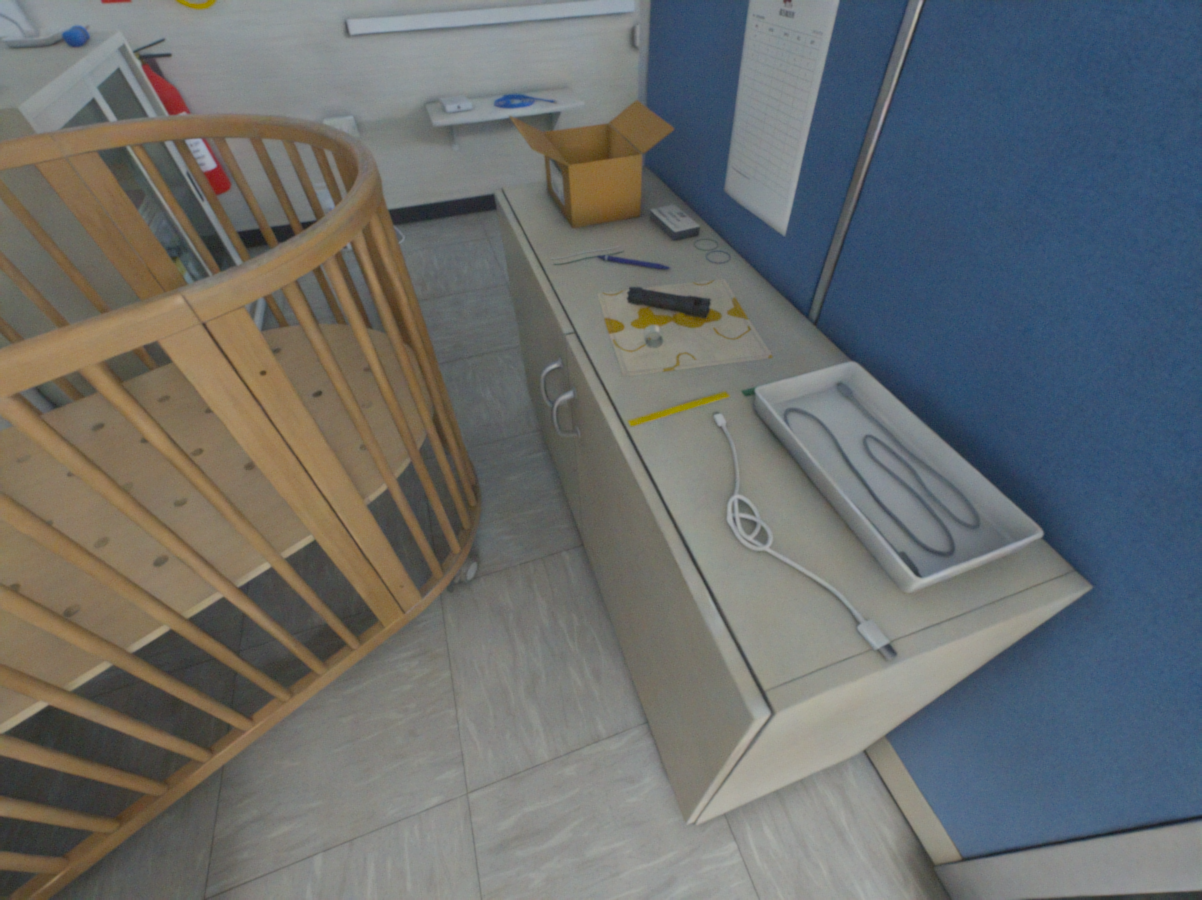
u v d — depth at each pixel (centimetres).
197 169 103.7
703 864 93.6
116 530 90.0
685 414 70.4
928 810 89.1
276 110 219.4
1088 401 49.7
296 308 67.2
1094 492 51.2
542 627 123.0
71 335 52.2
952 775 81.0
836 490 57.9
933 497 59.6
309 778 103.5
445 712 111.0
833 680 47.2
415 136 241.5
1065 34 44.5
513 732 108.2
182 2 188.1
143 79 162.6
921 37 56.1
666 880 92.2
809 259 81.6
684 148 110.2
